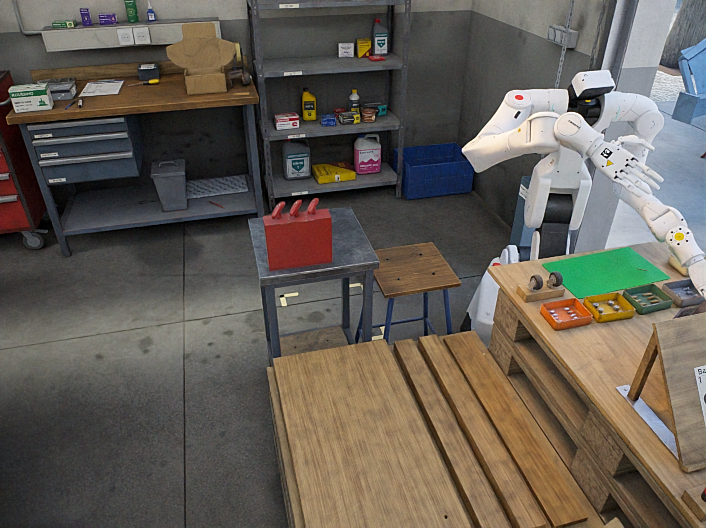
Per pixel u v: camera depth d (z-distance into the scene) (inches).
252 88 123.62
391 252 86.95
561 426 65.99
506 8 128.58
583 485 58.51
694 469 47.43
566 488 58.30
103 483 78.90
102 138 115.84
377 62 136.19
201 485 78.88
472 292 118.44
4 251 131.31
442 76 153.87
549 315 64.42
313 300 115.82
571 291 70.16
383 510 54.68
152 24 123.89
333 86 147.44
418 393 68.41
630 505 51.37
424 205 152.08
